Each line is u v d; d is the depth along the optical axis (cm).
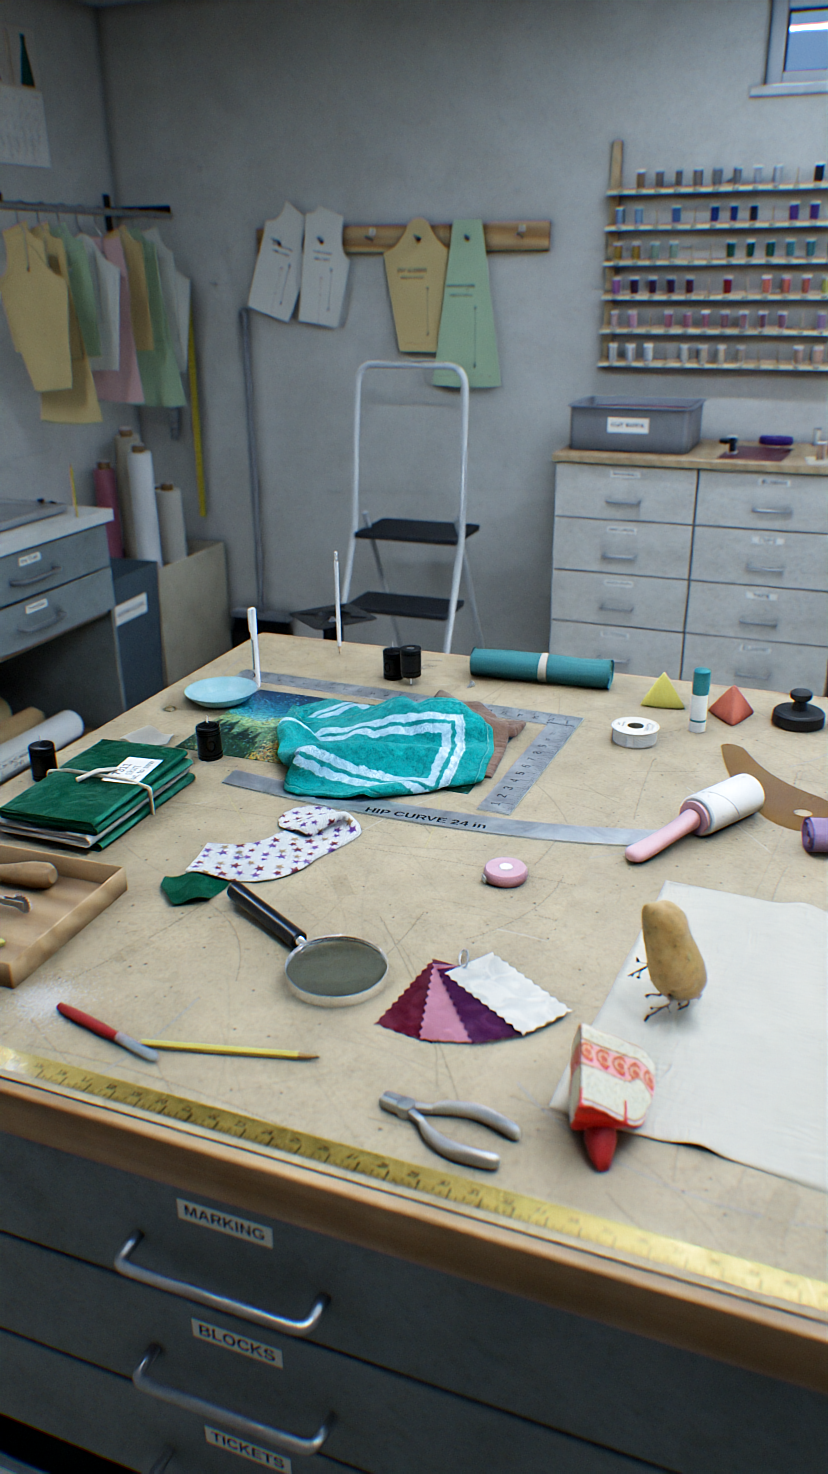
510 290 385.9
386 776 150.2
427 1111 91.2
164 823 140.5
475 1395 87.8
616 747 161.2
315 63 382.3
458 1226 81.1
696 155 350.0
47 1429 114.3
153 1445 108.0
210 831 138.4
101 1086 95.2
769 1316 73.8
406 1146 88.4
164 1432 106.4
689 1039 100.1
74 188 405.7
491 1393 87.0
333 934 116.7
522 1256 79.5
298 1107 92.6
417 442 418.7
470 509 420.6
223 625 470.7
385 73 375.1
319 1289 90.1
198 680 189.5
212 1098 93.7
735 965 110.6
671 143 351.3
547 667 183.7
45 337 359.5
